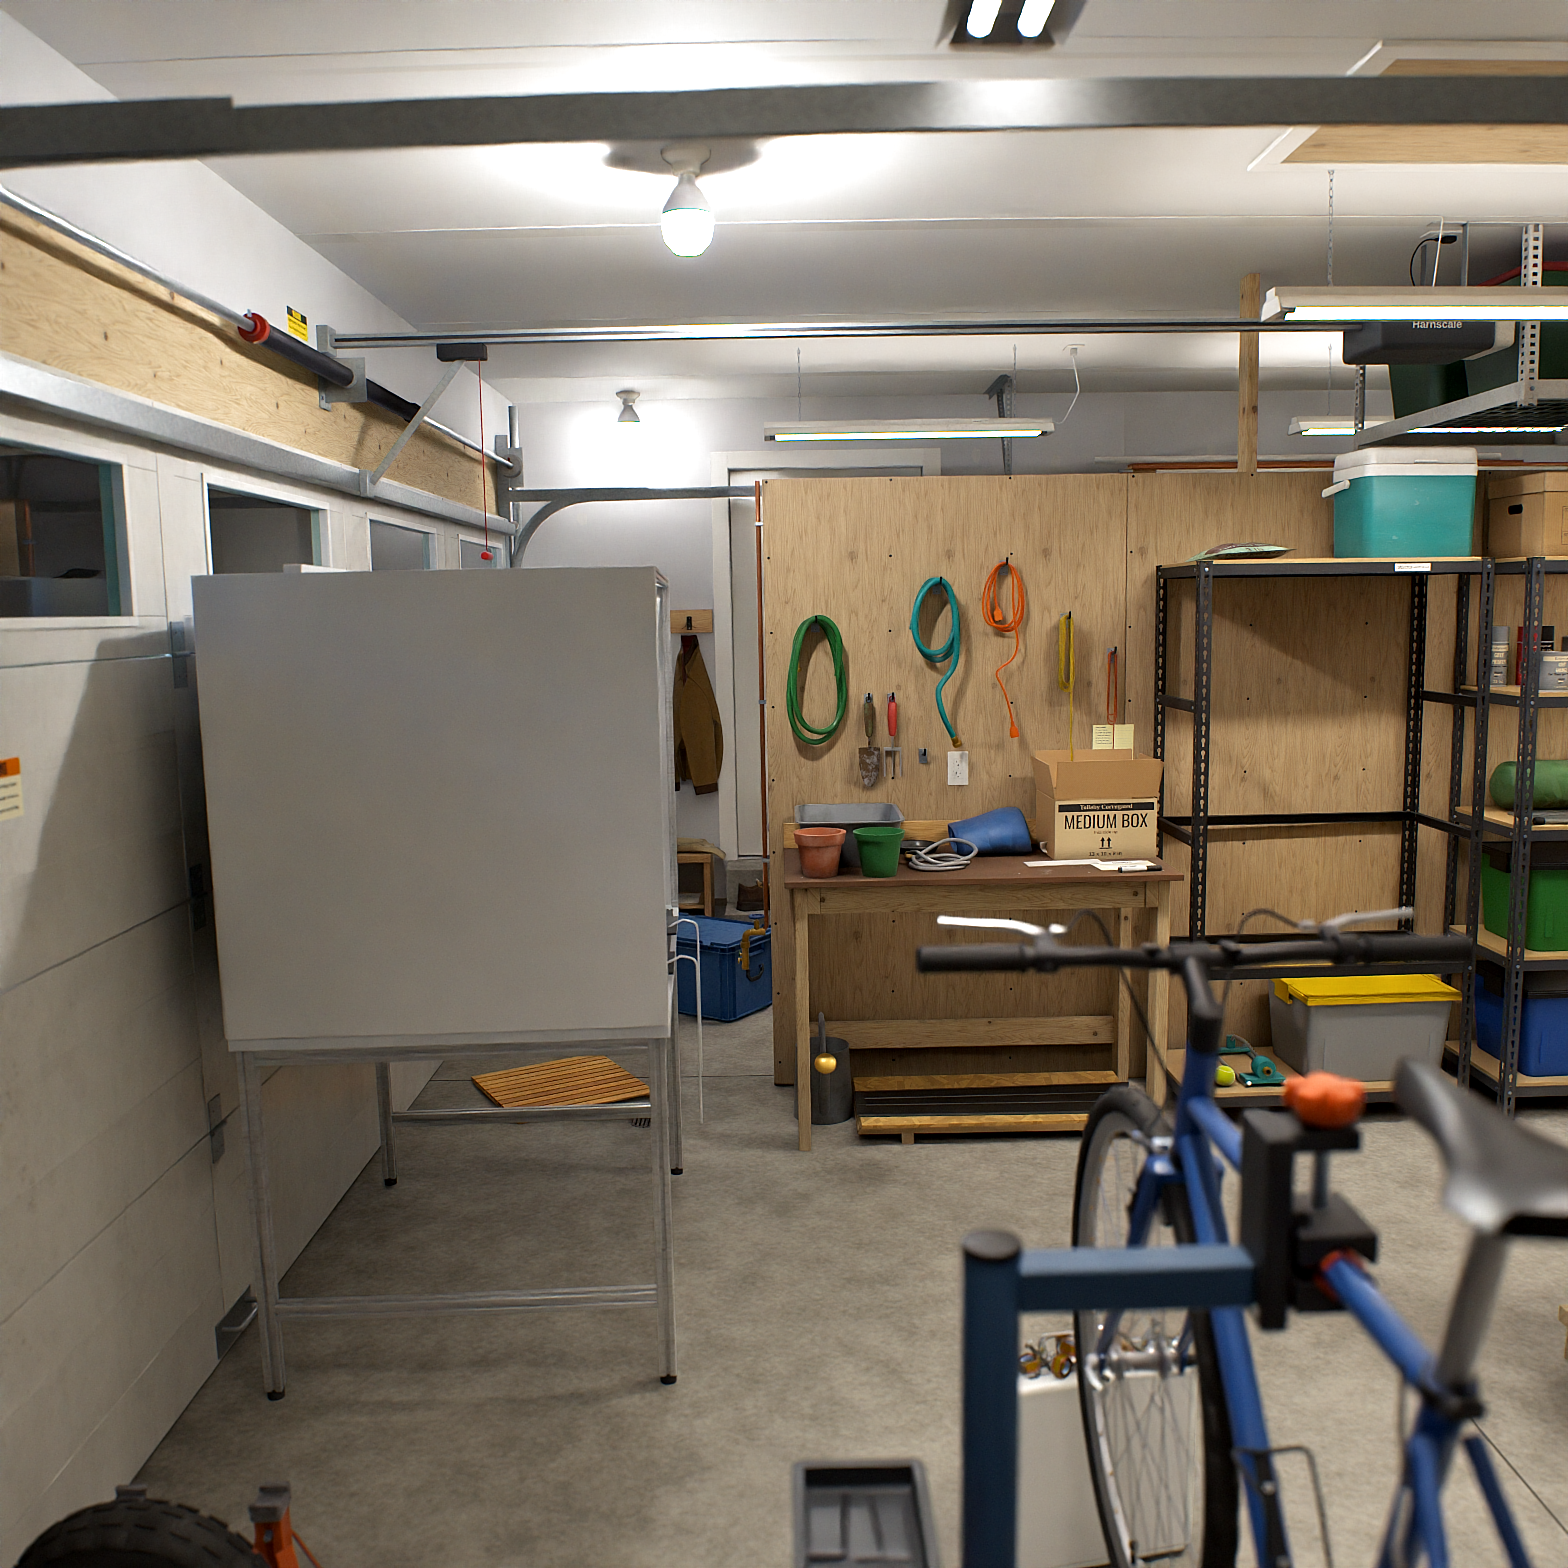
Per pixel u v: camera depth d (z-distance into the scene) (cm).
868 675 457.5
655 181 338.5
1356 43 257.7
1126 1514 230.2
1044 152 321.3
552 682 269.2
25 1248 224.3
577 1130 438.8
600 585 267.3
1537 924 426.1
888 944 469.6
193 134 153.7
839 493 449.6
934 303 481.6
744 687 712.6
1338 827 464.6
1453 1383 88.8
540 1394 288.6
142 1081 268.2
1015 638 456.0
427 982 275.4
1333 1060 430.7
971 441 691.4
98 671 254.0
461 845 272.2
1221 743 460.7
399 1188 395.6
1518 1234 71.6
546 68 265.7
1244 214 374.3
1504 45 256.1
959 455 692.3
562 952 276.3
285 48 252.1
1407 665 457.4
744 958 470.9
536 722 270.0
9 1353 218.3
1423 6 241.3
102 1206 250.7
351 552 407.6
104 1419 248.1
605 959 277.1
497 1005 276.9
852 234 390.5
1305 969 421.2
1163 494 449.8
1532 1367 288.8
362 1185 397.9
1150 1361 171.6
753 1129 437.2
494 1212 378.7
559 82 273.0
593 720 270.6
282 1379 288.6
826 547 451.9
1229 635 456.0
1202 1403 140.3
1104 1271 110.8
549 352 558.0
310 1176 361.8
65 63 252.3
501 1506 251.5
